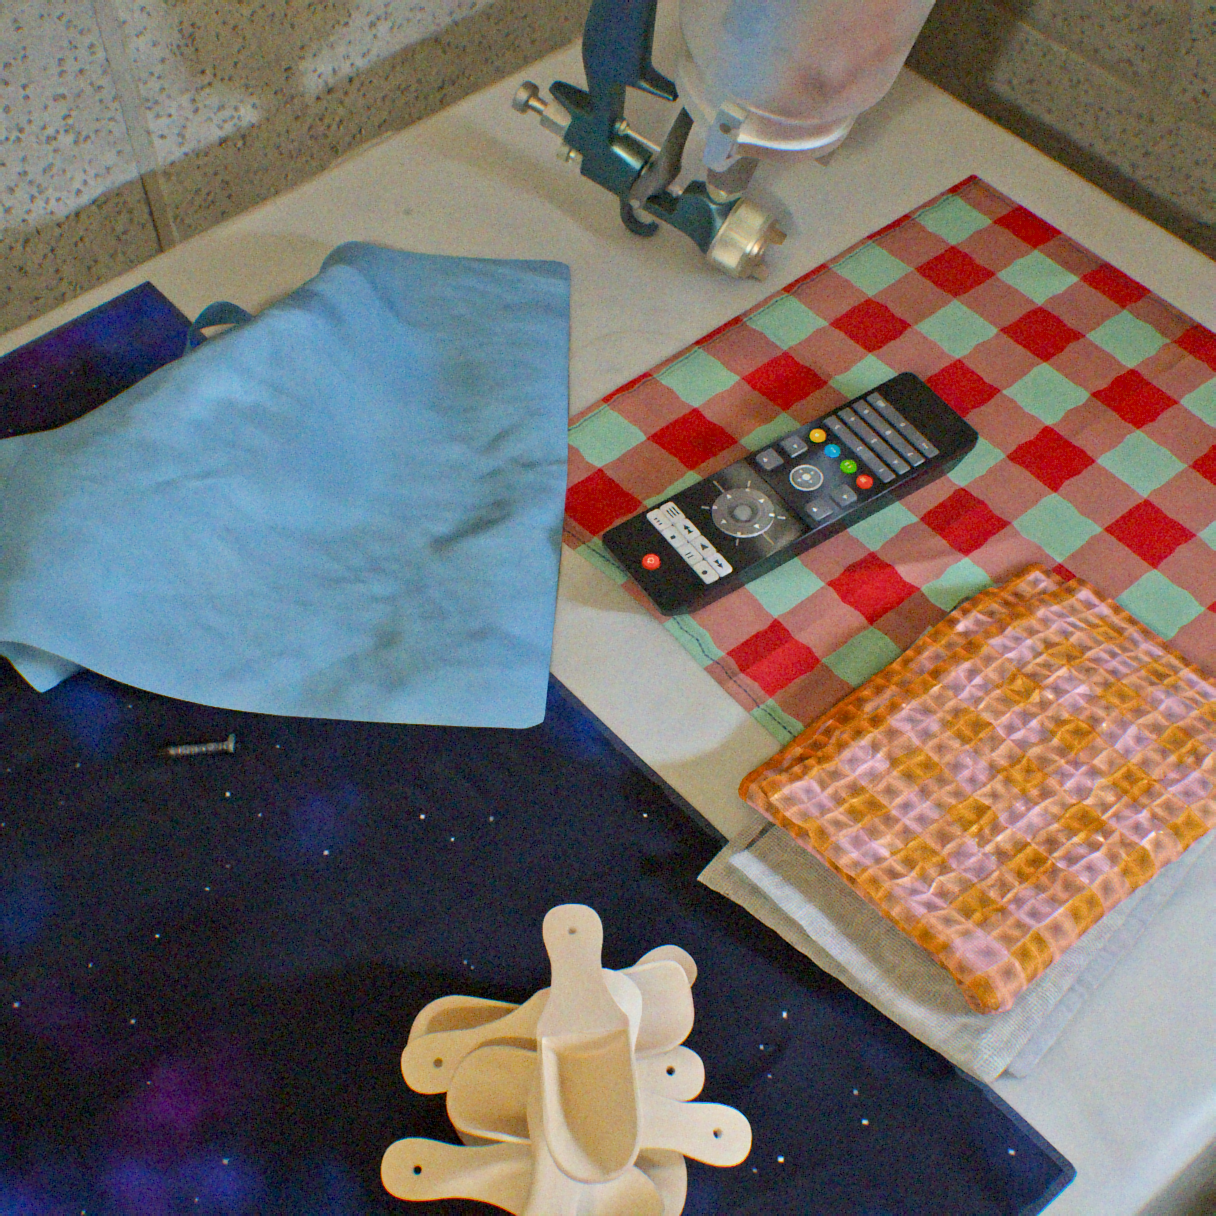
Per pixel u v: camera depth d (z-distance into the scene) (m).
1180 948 0.636
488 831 0.667
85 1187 0.587
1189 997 0.624
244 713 0.700
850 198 0.884
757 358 0.815
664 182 0.828
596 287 0.847
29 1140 0.597
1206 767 0.656
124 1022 0.622
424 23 1.021
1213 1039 0.615
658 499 0.765
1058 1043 0.614
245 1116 0.601
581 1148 0.529
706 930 0.641
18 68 0.863
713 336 0.824
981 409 0.795
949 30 1.206
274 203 0.887
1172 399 0.798
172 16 0.903
